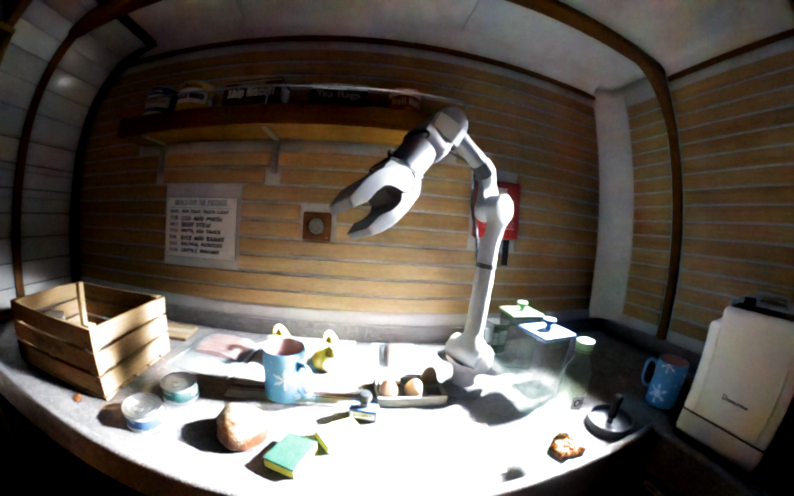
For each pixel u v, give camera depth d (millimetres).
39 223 576
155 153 821
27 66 308
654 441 292
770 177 231
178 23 671
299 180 874
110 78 733
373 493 312
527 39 764
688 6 258
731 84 299
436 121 493
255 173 860
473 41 848
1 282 375
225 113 680
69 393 305
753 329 170
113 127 784
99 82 699
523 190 940
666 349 624
